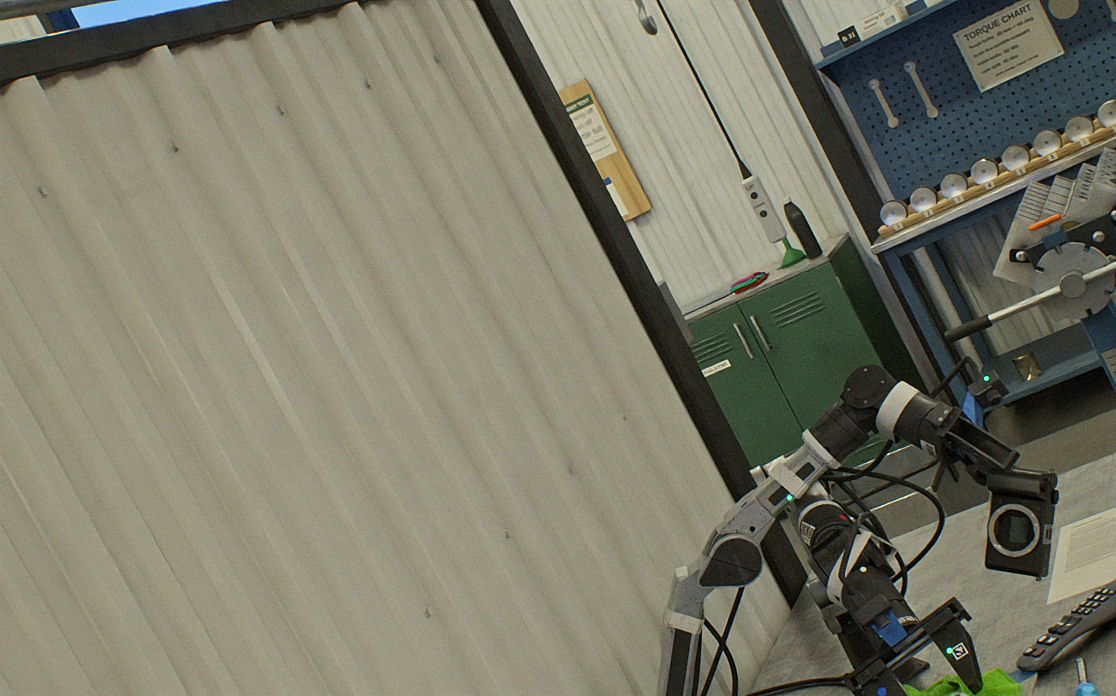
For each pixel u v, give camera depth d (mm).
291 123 2355
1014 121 7147
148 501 1802
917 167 7302
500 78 3016
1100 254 4423
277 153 2289
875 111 7295
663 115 7607
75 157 1892
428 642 2121
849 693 2587
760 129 7503
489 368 2555
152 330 1891
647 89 7599
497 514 2403
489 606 2274
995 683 2340
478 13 3031
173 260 1993
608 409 2831
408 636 2099
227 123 2206
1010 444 6891
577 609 2442
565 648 2414
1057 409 7034
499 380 2566
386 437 2240
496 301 2636
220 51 2273
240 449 1970
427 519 2245
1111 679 2212
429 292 2478
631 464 2835
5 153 1831
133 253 1947
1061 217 4432
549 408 2652
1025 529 2052
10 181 1809
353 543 2083
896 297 7514
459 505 2327
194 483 1877
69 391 1756
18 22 8363
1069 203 4741
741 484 3149
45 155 1870
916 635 2016
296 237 2236
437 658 2124
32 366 1732
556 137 3079
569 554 2518
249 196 2195
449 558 2252
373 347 2302
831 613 2515
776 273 7301
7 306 1730
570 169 3084
